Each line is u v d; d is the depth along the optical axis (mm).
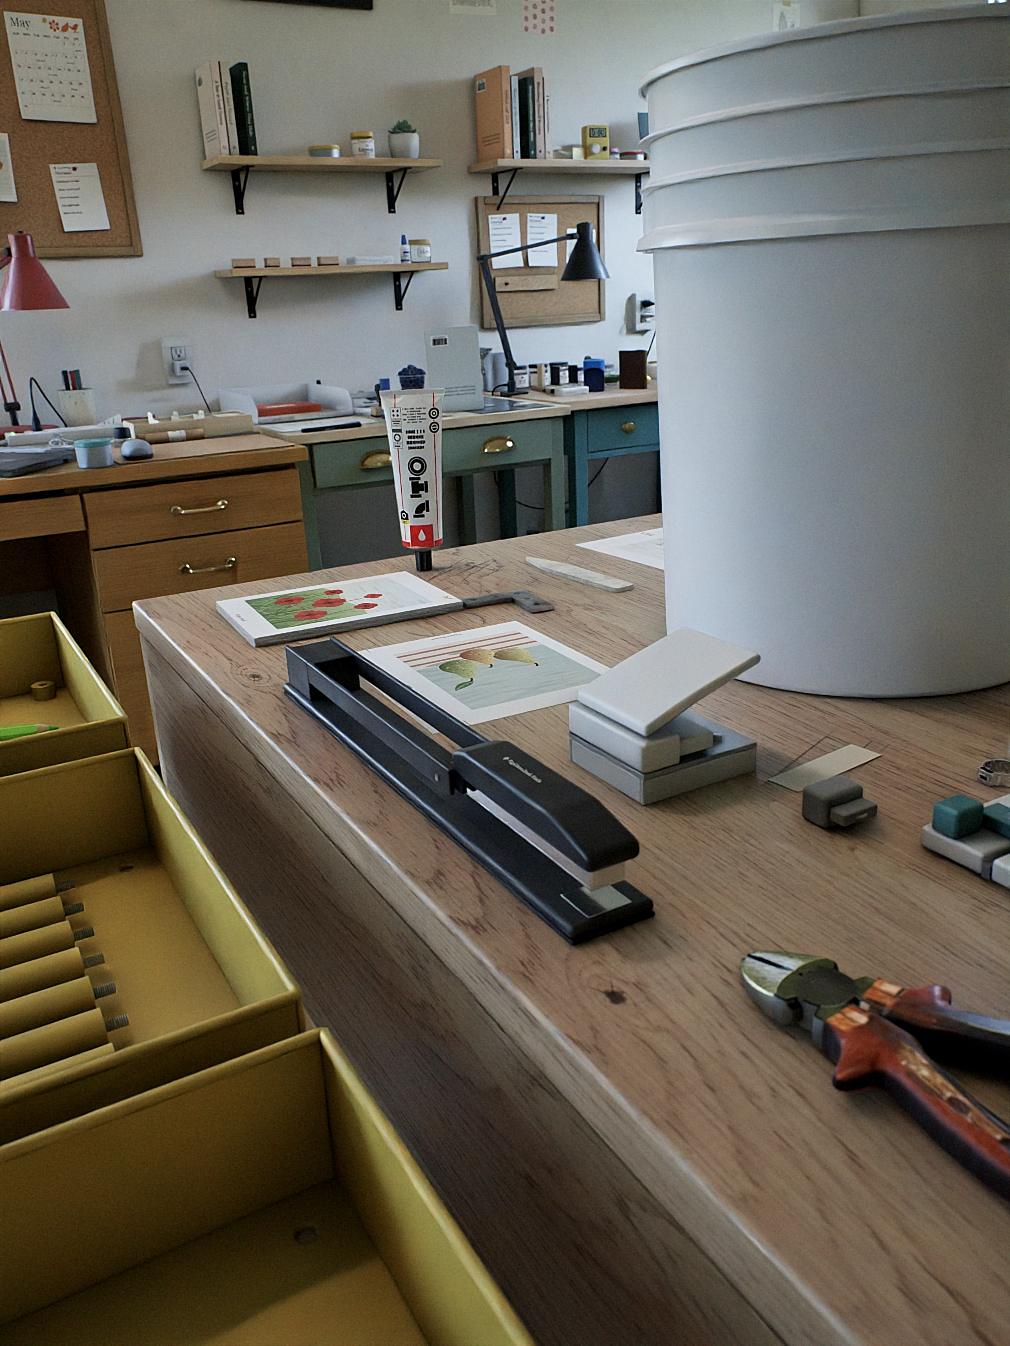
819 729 639
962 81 552
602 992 412
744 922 453
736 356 647
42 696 935
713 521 697
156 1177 394
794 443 640
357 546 3343
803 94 576
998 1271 294
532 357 3466
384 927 538
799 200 594
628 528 1180
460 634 845
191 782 907
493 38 3136
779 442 645
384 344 3215
